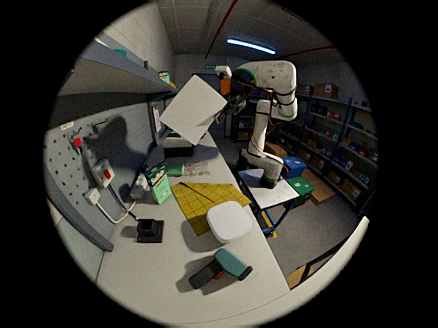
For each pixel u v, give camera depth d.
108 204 0.357
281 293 0.184
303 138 2.741
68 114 0.176
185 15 0.898
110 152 0.412
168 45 1.541
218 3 0.679
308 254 0.823
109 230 0.321
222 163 0.839
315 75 1.845
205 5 0.718
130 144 0.610
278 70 0.276
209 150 1.025
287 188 0.854
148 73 0.280
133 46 0.481
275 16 0.740
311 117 2.344
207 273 0.242
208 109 0.263
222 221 0.370
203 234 0.391
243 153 1.862
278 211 1.427
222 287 0.228
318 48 0.960
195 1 0.636
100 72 0.125
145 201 0.511
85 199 0.240
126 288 0.180
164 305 0.167
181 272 0.264
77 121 0.217
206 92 0.250
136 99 0.661
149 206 0.488
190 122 0.258
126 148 0.561
